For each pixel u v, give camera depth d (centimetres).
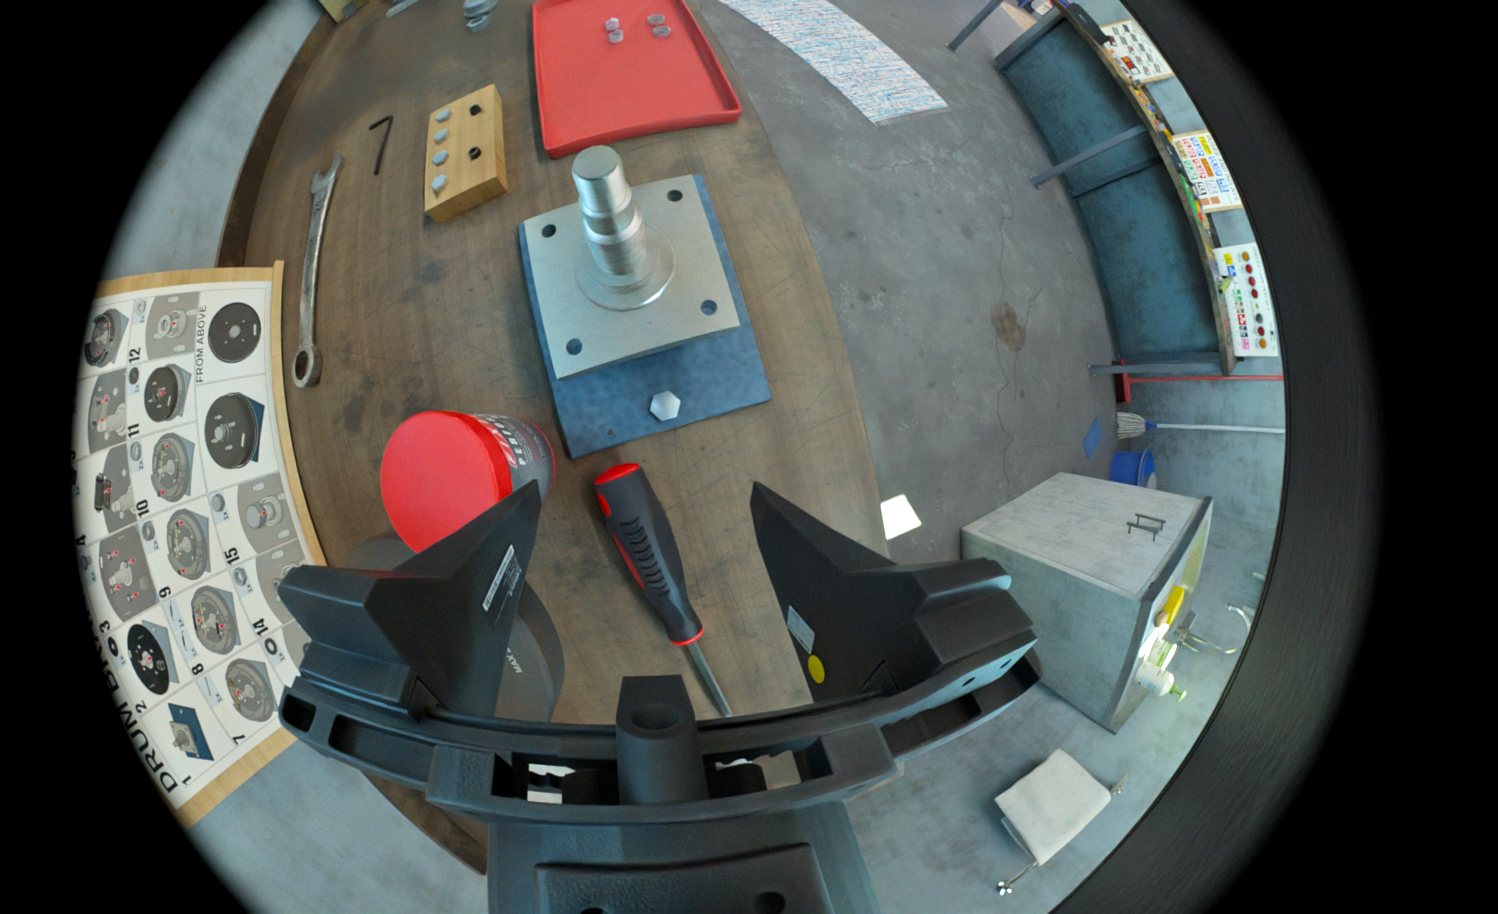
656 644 26.7
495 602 8.0
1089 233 134.8
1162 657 50.9
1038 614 95.2
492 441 15.3
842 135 107.4
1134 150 68.9
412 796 22.8
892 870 53.6
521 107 18.9
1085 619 73.6
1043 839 36.9
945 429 128.7
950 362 125.8
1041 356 134.2
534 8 14.5
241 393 12.9
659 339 17.3
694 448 25.3
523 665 21.1
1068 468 146.0
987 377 129.6
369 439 20.9
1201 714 31.4
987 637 5.3
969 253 121.9
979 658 5.1
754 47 94.9
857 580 7.5
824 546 9.0
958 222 119.4
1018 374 132.5
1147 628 51.4
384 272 19.2
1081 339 139.1
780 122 103.4
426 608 5.2
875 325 119.2
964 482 133.3
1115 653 60.4
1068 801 42.4
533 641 21.4
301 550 18.5
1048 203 126.8
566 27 17.0
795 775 31.3
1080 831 34.1
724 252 22.7
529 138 19.7
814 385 26.0
